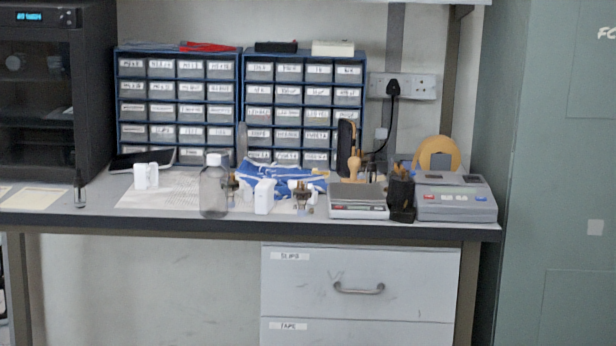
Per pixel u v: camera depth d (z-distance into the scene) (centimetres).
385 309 179.9
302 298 179.6
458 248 177.7
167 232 177.7
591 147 176.1
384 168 211.2
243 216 172.8
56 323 246.6
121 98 204.0
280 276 178.2
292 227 170.9
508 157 181.8
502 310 187.9
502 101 189.7
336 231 170.9
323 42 205.0
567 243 182.7
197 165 208.5
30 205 175.4
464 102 223.8
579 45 169.5
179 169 205.8
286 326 181.6
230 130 205.6
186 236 177.9
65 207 175.0
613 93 172.3
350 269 177.3
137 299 243.6
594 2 166.9
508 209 180.9
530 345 190.3
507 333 189.6
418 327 181.0
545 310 187.4
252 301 242.9
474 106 224.1
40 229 178.2
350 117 203.7
